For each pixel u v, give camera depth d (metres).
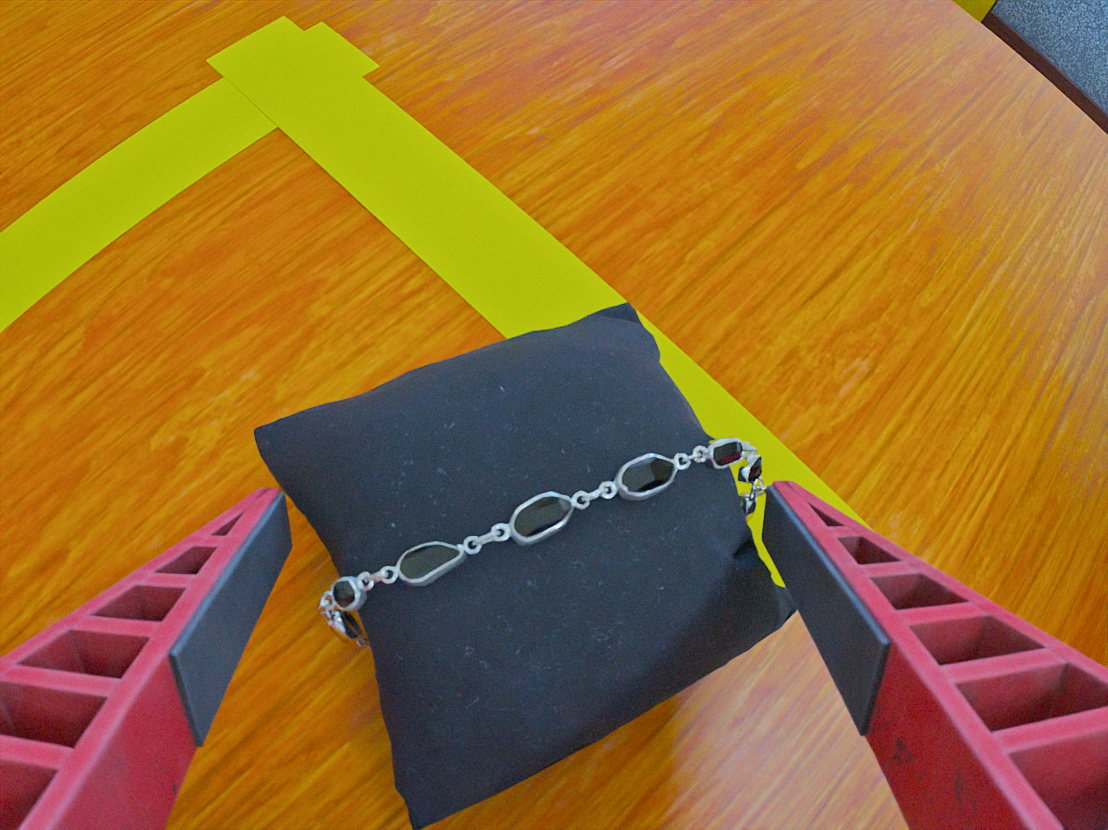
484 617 0.112
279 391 0.155
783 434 0.168
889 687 0.087
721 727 0.142
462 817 0.129
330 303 0.164
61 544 0.135
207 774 0.124
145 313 0.157
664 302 0.177
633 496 0.120
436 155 0.183
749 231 0.189
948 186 0.210
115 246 0.162
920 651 0.084
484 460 0.120
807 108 0.211
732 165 0.197
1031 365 0.188
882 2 0.245
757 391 0.171
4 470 0.138
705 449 0.127
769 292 0.182
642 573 0.118
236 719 0.129
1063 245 0.211
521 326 0.168
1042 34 1.480
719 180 0.194
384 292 0.167
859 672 0.094
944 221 0.203
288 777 0.127
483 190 0.181
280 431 0.139
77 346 0.151
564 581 0.115
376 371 0.160
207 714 0.092
